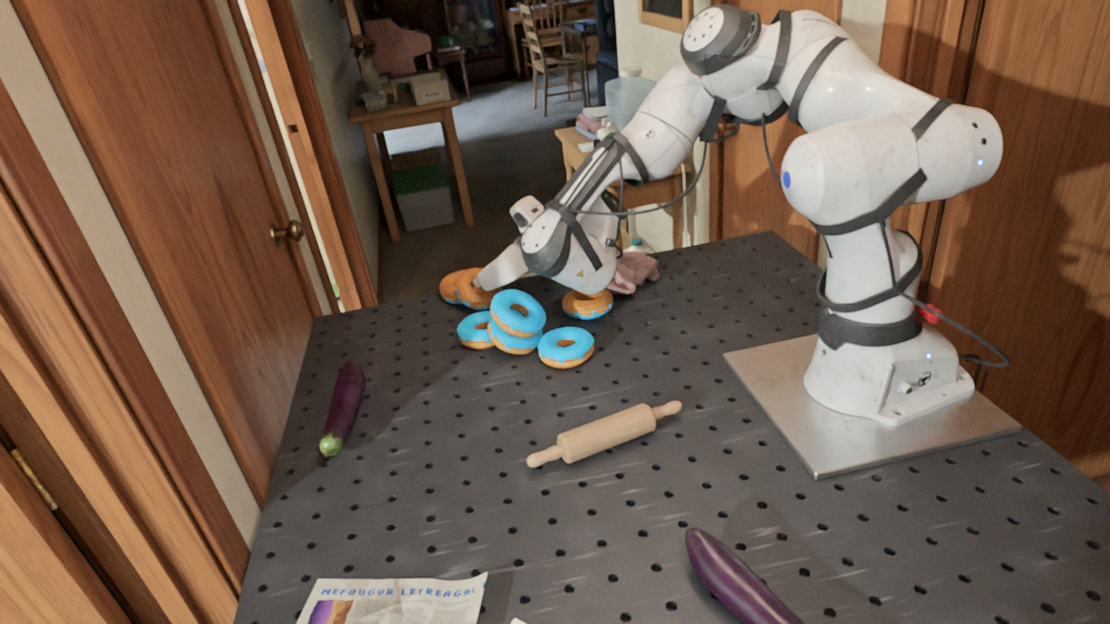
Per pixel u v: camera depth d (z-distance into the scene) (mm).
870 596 680
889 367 850
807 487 815
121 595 857
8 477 702
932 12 1127
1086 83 1207
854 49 837
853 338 856
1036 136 1242
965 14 1142
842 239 793
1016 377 1560
